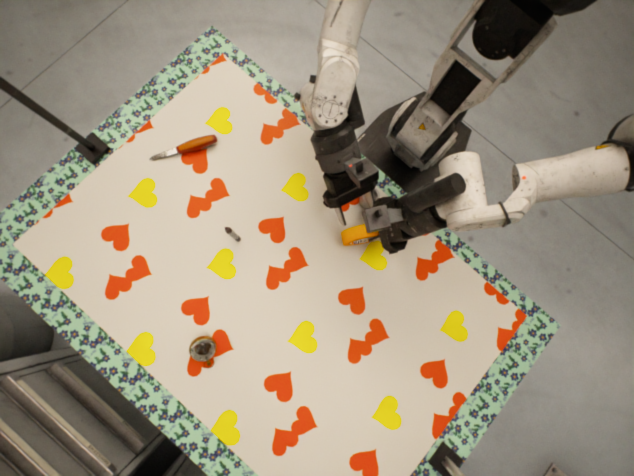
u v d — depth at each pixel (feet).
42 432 2.701
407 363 2.623
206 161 2.757
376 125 4.916
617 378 5.160
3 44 5.287
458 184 1.606
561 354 5.156
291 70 5.565
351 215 2.773
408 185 4.810
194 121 2.802
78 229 2.604
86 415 3.188
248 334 2.573
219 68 2.890
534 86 5.840
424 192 1.730
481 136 5.623
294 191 2.771
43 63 5.286
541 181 1.557
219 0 5.668
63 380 3.305
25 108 5.157
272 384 2.531
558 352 5.158
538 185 1.565
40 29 5.368
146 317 2.541
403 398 2.581
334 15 1.674
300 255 2.694
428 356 2.643
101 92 5.280
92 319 2.516
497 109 5.722
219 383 2.506
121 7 5.524
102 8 5.497
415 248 2.769
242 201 2.727
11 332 3.996
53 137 5.119
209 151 2.772
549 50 5.973
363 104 5.562
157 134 2.763
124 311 2.536
